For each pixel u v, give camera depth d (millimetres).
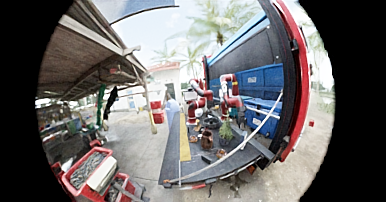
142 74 1850
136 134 2073
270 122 471
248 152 433
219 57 1274
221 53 1167
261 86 910
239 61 764
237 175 629
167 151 670
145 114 4389
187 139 809
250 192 300
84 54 399
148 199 372
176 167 450
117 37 626
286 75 212
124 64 1288
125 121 3223
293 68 145
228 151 528
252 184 388
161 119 2881
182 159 525
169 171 423
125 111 5559
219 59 1245
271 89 699
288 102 222
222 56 1120
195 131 976
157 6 420
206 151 591
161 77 5357
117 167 318
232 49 815
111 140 1531
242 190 381
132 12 388
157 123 2930
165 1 370
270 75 683
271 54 311
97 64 826
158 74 5296
